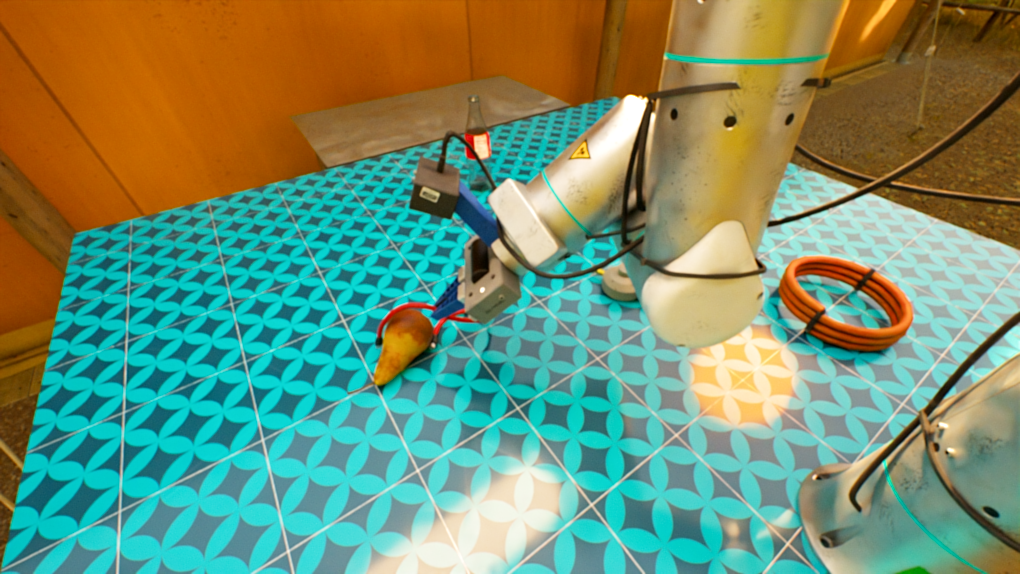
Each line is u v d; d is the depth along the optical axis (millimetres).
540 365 585
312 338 621
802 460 484
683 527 430
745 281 320
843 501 398
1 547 1079
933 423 324
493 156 1098
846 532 392
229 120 1518
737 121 260
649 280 356
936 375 575
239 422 517
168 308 668
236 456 485
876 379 569
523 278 726
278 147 1666
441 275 732
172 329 634
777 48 233
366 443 497
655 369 581
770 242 810
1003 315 663
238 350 603
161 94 1369
